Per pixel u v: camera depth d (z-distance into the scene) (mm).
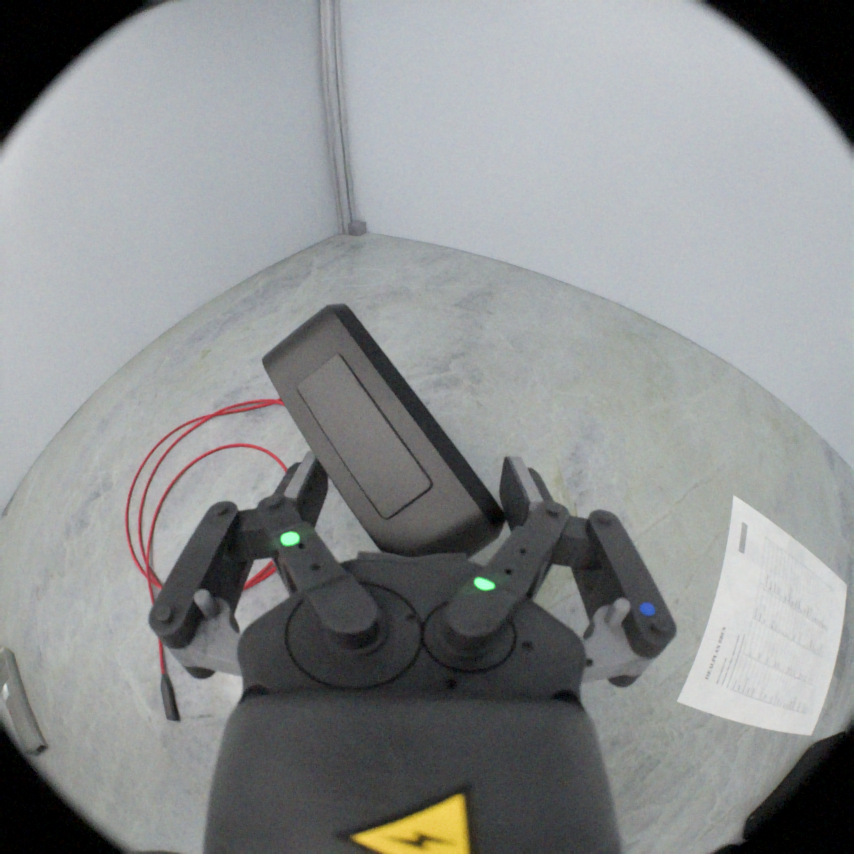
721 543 221
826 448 269
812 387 271
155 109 203
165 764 107
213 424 329
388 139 481
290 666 60
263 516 105
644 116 230
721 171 213
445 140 433
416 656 66
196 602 70
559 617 206
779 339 291
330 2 202
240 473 289
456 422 319
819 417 277
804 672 100
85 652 151
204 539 91
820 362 241
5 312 163
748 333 331
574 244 449
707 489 258
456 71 315
